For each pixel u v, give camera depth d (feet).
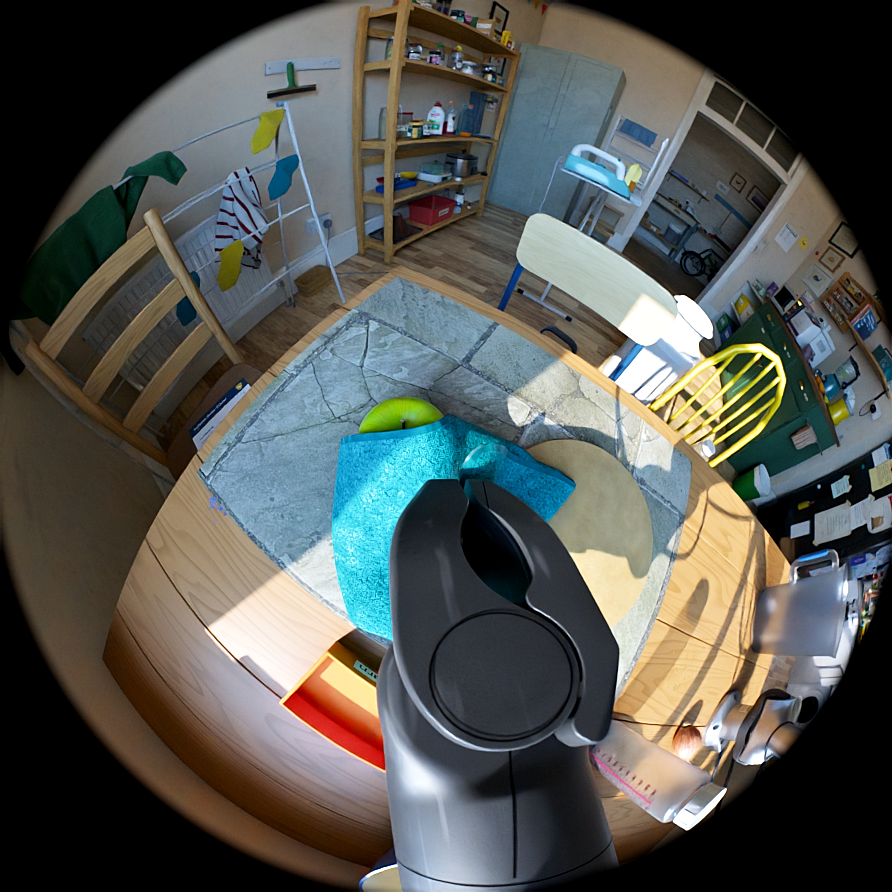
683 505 0.867
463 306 1.098
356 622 0.560
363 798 0.336
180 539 0.598
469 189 6.525
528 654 0.187
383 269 4.860
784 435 2.713
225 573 0.598
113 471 1.360
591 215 6.867
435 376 0.933
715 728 0.373
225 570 0.601
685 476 0.923
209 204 1.795
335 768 0.388
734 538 0.846
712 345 6.193
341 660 0.500
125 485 1.455
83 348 1.157
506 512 0.368
